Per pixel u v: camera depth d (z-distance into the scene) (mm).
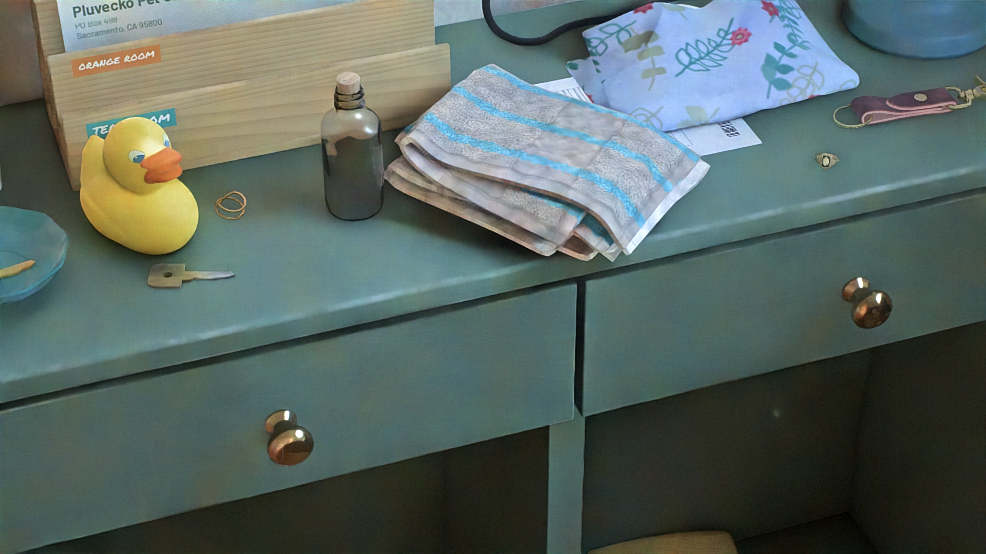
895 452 1901
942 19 1494
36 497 1289
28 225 1306
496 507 1652
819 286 1419
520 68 1487
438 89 1414
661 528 1952
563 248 1304
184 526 1739
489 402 1375
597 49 1474
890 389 1883
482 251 1307
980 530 1770
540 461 1476
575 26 1528
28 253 1296
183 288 1277
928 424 1824
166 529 1734
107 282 1282
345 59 1415
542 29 1531
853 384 1926
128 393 1265
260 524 1768
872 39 1504
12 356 1224
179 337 1238
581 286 1352
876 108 1420
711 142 1407
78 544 1710
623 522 1928
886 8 1506
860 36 1511
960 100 1443
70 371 1221
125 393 1264
